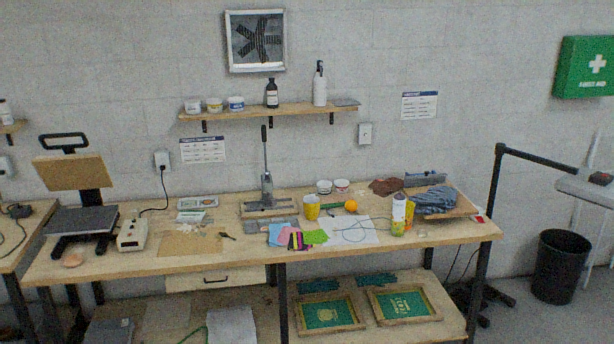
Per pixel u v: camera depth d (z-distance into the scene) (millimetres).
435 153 2797
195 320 2692
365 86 2559
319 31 2400
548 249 2895
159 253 2134
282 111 2382
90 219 2185
